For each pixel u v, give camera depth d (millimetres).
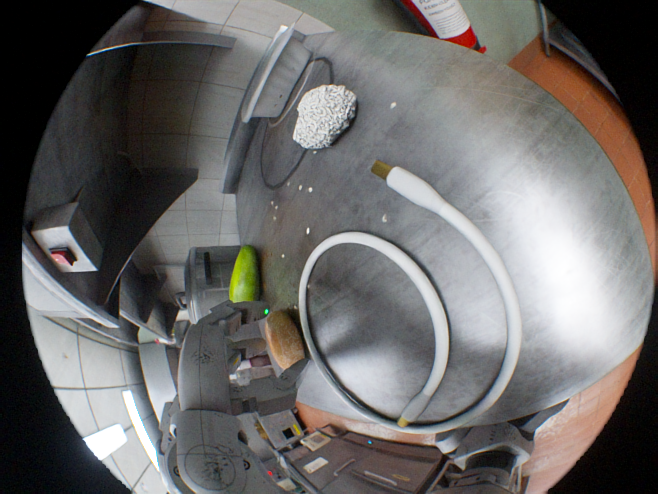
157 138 249
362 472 651
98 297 117
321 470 756
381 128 105
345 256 139
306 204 178
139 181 276
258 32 167
